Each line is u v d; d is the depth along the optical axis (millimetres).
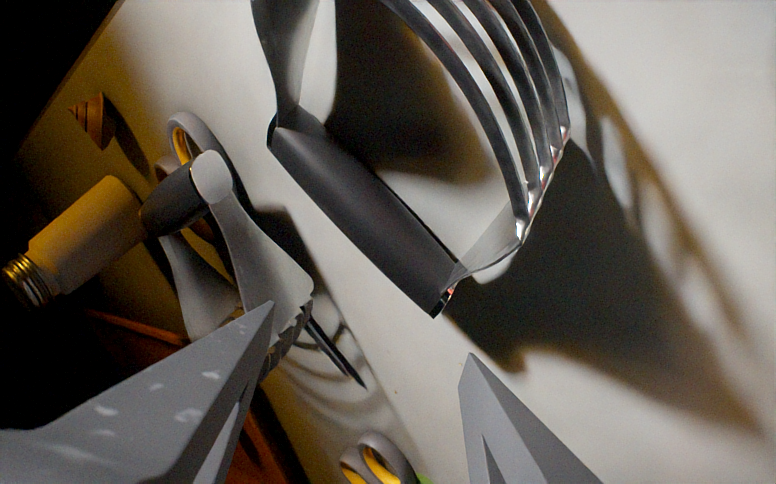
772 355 168
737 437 192
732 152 145
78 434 61
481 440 108
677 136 151
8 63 1733
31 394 4517
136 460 60
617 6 143
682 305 178
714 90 140
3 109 1696
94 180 444
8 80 1723
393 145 219
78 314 760
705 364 184
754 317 165
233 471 665
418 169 217
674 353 190
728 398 186
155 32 279
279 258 286
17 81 1744
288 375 413
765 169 142
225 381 81
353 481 418
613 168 167
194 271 358
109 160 403
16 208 557
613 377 213
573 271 197
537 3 155
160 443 64
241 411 100
